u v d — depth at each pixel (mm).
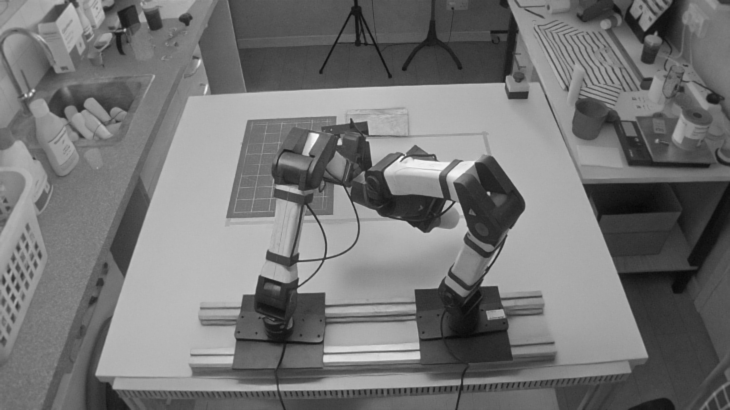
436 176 974
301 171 1099
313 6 3809
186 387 1194
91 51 2307
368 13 3847
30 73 2091
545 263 1402
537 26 2502
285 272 1132
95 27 2448
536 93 1927
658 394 2058
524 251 1432
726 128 2002
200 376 1210
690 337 2226
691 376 2100
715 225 2067
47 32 2058
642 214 2112
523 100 1899
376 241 1475
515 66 3033
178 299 1360
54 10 2174
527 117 1831
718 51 2120
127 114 1951
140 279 1407
